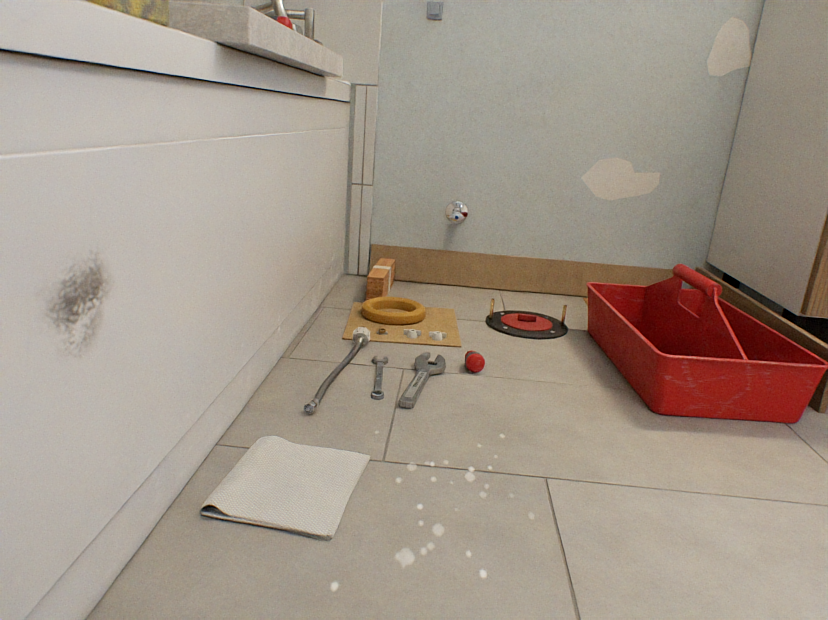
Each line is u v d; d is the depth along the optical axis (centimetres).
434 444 83.5
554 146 153.9
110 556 54.4
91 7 43.5
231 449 78.6
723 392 95.0
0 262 37.2
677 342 115.8
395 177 158.7
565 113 151.6
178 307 63.0
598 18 145.1
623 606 57.5
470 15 146.8
